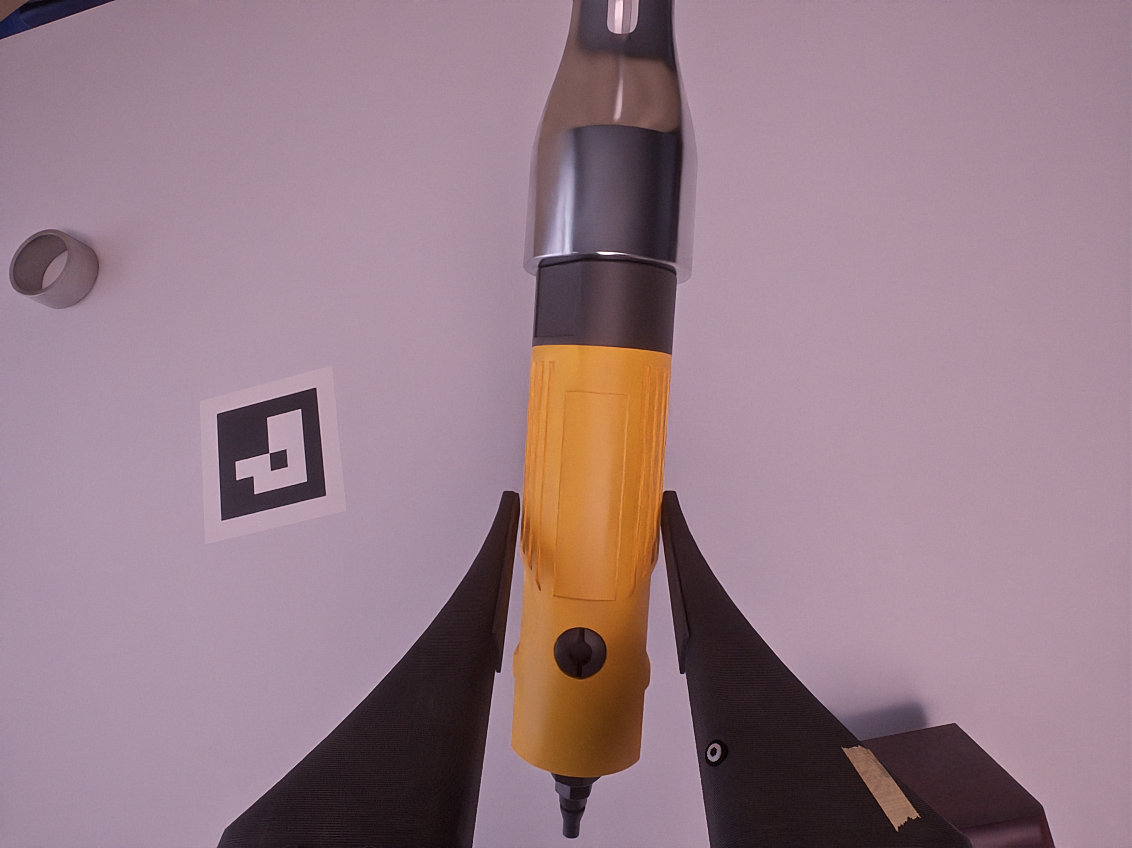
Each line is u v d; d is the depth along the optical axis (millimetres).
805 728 120
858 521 310
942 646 291
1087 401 304
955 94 354
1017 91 348
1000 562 294
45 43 505
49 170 470
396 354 379
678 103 174
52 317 435
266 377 392
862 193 350
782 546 314
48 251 441
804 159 361
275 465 376
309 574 356
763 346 339
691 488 328
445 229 394
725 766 115
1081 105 339
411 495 356
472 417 360
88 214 452
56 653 373
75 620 376
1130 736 270
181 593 367
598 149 163
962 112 351
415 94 424
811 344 335
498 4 429
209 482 381
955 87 355
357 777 113
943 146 348
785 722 121
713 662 134
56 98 487
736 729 121
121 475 394
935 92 356
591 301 168
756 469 325
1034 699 279
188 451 389
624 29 176
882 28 372
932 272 332
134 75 478
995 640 287
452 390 367
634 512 174
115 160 460
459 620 145
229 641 355
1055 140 337
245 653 351
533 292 372
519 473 347
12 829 352
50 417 415
